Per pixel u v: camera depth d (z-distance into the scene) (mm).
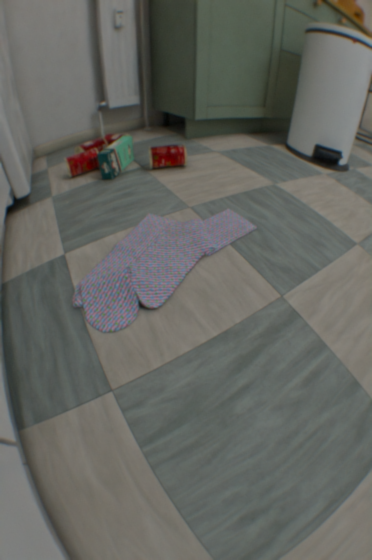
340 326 345
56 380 287
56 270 421
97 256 444
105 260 430
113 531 167
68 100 796
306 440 238
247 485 209
